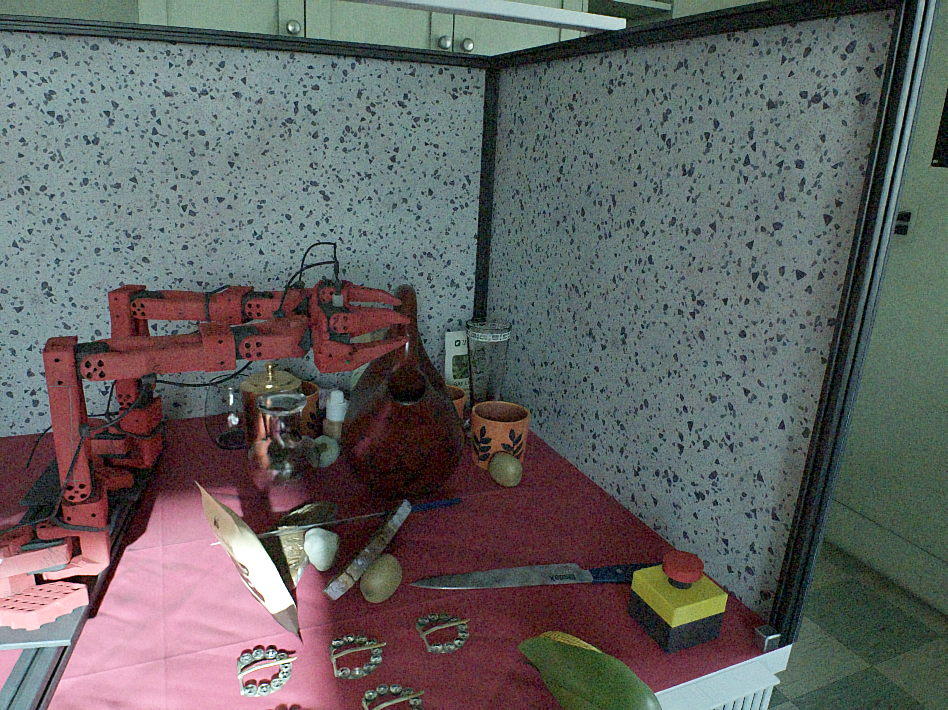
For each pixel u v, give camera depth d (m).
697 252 0.766
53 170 0.965
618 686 0.537
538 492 0.963
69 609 0.617
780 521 0.685
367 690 0.592
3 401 1.027
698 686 0.624
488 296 1.286
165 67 0.983
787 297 0.657
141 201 1.024
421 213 1.209
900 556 2.074
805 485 0.630
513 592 0.744
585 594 0.746
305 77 1.065
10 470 0.941
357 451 0.852
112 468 0.857
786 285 0.656
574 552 0.824
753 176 0.682
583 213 0.971
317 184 1.122
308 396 1.040
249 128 1.055
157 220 1.041
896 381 2.068
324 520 0.839
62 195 0.979
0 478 0.918
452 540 0.837
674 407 0.824
